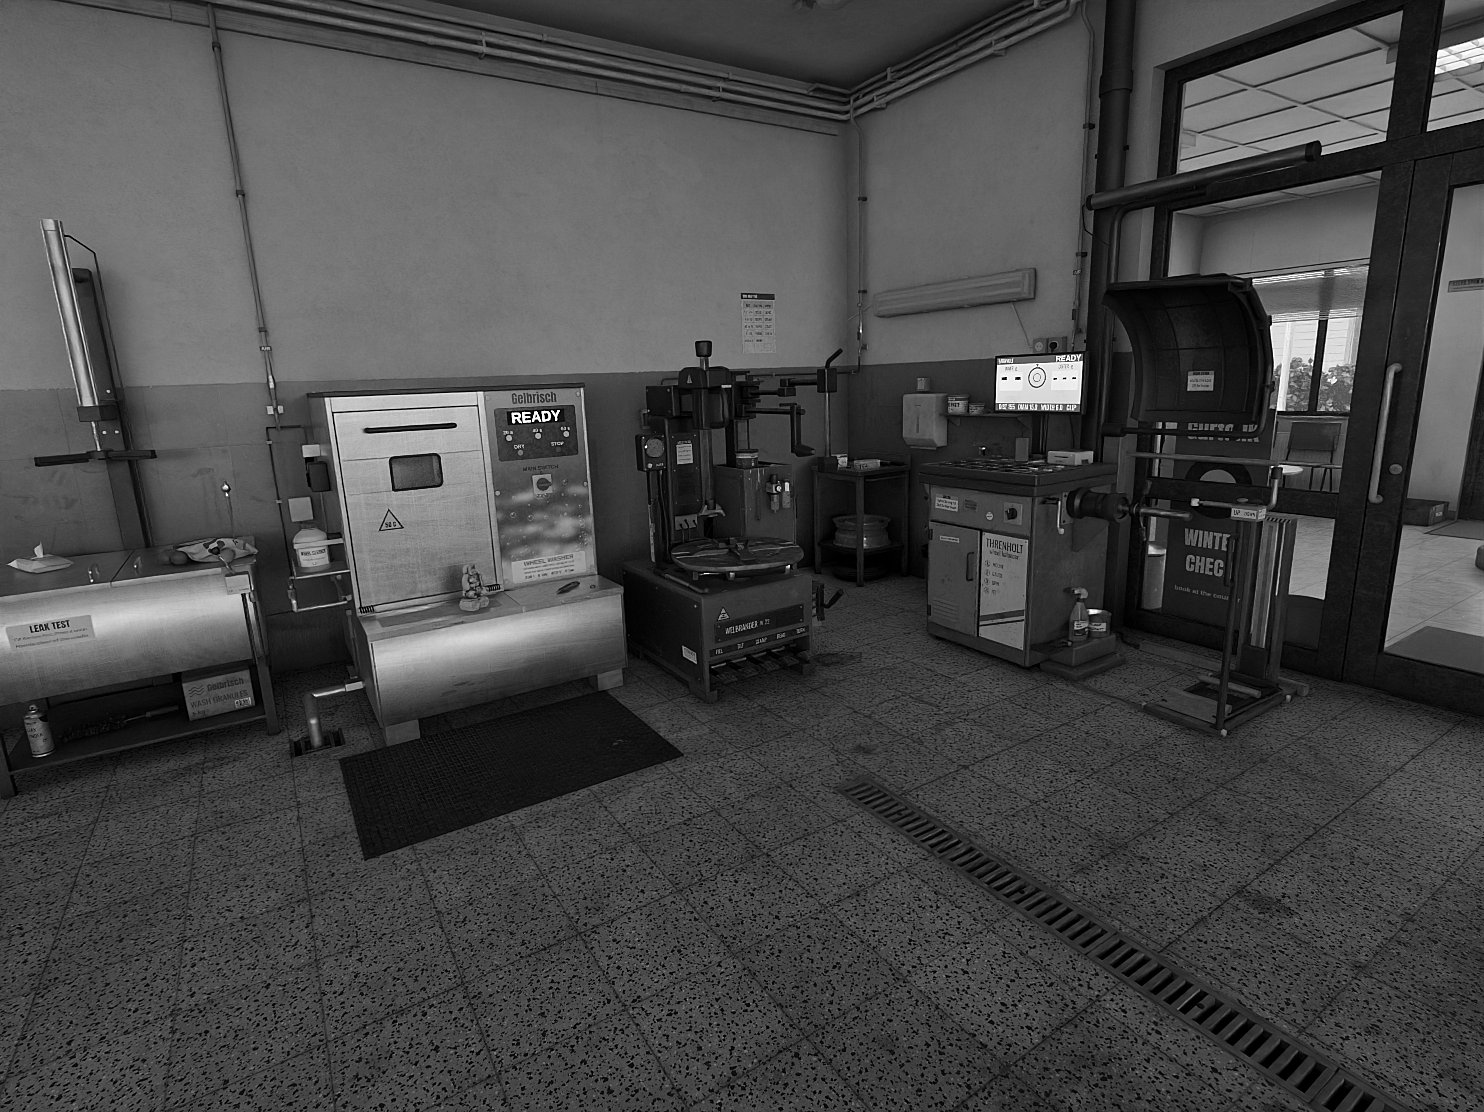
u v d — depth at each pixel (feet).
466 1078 5.289
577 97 14.279
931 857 7.506
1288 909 6.618
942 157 15.450
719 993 5.940
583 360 15.155
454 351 13.832
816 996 5.877
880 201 17.058
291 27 11.724
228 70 11.477
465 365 13.973
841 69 16.220
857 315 18.215
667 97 15.114
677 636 11.714
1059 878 7.129
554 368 14.867
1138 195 11.365
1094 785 8.685
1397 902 6.654
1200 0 11.145
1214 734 9.708
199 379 11.890
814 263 17.759
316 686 12.483
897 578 17.733
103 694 11.876
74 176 10.753
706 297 16.394
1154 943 6.287
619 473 15.962
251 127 11.735
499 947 6.514
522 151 13.909
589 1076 5.269
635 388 15.849
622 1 12.984
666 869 7.473
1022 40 13.606
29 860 8.007
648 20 13.701
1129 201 11.562
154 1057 5.550
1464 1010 5.538
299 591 13.108
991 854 7.521
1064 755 9.380
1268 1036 5.440
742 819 8.272
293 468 12.766
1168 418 11.556
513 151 13.826
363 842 8.066
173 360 11.679
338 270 12.657
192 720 10.551
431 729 10.746
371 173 12.688
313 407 11.892
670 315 16.009
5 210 10.437
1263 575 10.767
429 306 13.489
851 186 17.761
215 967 6.406
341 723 11.049
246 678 10.854
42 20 10.335
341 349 12.864
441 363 13.747
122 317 11.276
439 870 7.588
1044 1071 5.181
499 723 10.800
